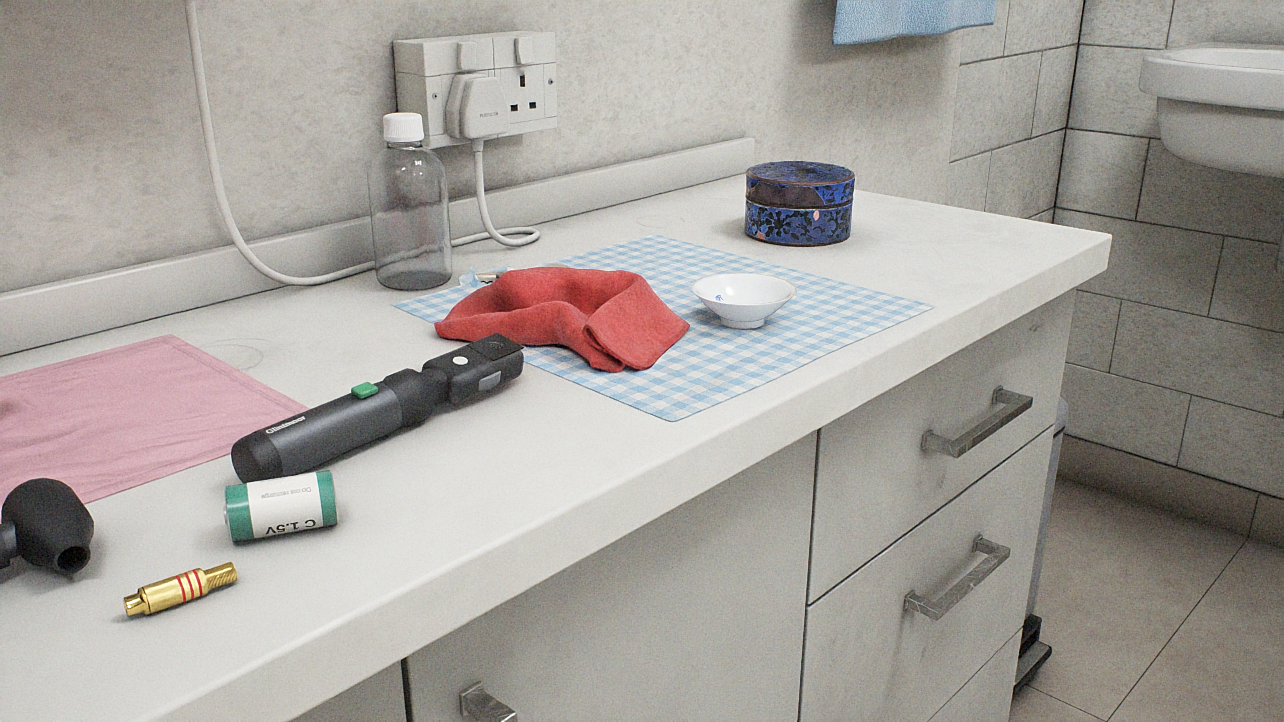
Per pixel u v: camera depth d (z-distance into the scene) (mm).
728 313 751
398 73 902
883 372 744
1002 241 993
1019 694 1555
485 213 938
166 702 397
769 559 743
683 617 681
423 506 533
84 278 752
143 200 780
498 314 729
